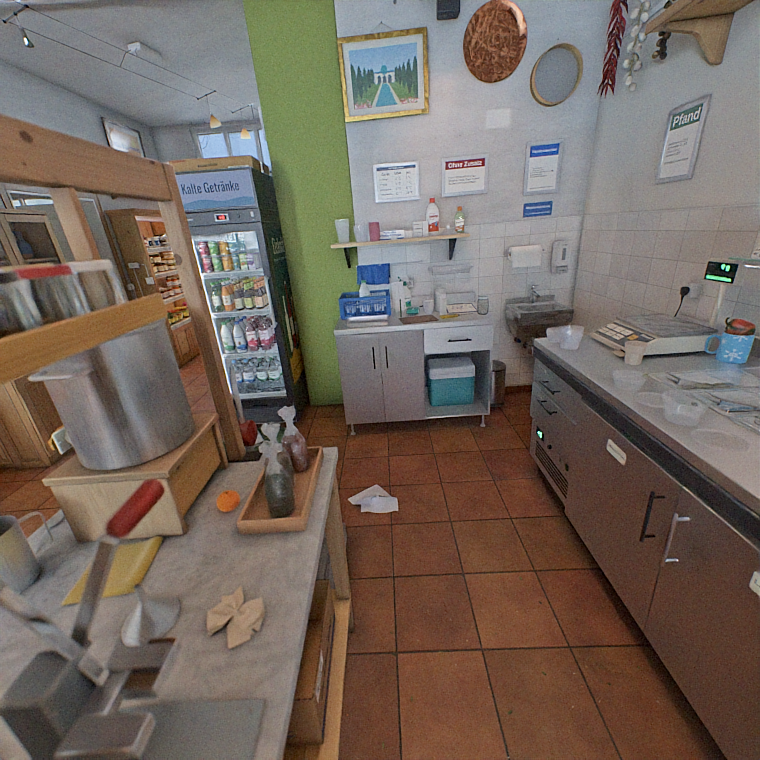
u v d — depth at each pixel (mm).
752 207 1638
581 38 2542
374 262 3081
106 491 912
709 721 1091
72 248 682
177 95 4200
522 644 1469
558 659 1413
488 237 3002
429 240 3013
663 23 1704
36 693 433
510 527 2009
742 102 1666
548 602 1618
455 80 2626
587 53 2571
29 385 2814
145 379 887
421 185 2868
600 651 1430
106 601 808
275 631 714
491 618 1569
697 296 1927
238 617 717
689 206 1957
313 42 2555
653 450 1209
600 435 1508
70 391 829
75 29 2856
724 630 1009
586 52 2569
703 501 1046
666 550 1134
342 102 2677
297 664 671
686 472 1083
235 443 1236
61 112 3813
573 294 3161
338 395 3546
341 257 3071
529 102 2671
